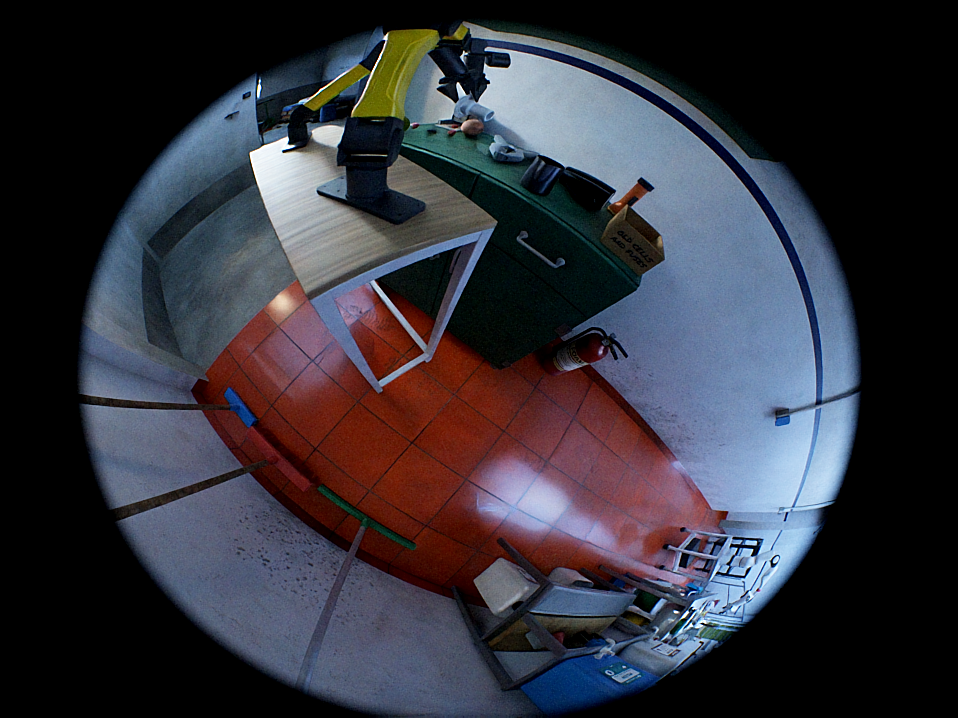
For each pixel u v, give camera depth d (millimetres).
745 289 394
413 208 279
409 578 792
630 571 1129
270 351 951
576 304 554
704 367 758
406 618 466
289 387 944
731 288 443
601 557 1112
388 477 972
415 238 276
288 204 239
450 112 461
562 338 1306
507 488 1102
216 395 791
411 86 339
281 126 1551
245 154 683
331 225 249
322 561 554
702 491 1430
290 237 228
